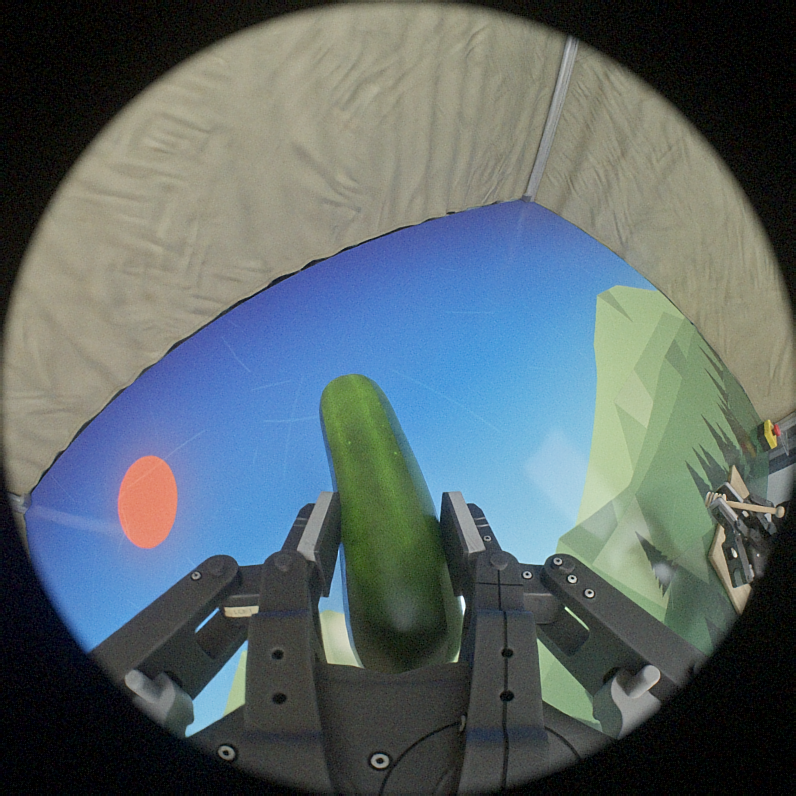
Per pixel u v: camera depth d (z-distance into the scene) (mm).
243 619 54
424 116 385
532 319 494
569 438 382
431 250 583
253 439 366
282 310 482
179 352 436
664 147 324
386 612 73
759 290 300
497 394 413
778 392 329
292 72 203
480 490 346
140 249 271
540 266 587
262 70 177
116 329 317
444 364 435
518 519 328
